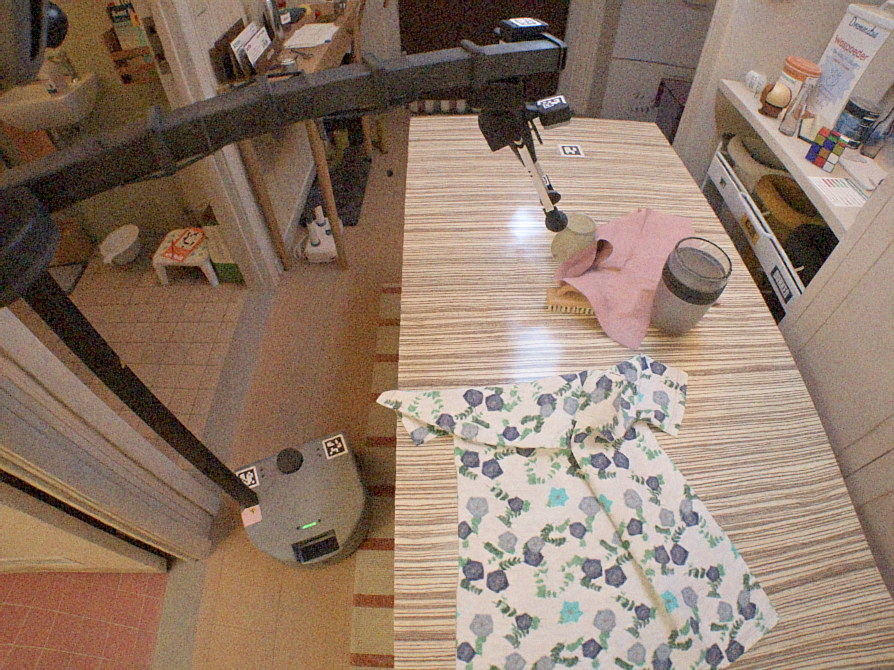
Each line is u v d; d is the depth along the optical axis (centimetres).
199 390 155.1
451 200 101.6
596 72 243.6
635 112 241.0
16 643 101.4
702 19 192.9
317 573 120.6
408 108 272.8
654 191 105.3
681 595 53.1
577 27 227.6
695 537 58.4
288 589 117.6
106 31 121.2
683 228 97.0
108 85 141.0
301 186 212.1
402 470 65.4
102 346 60.0
